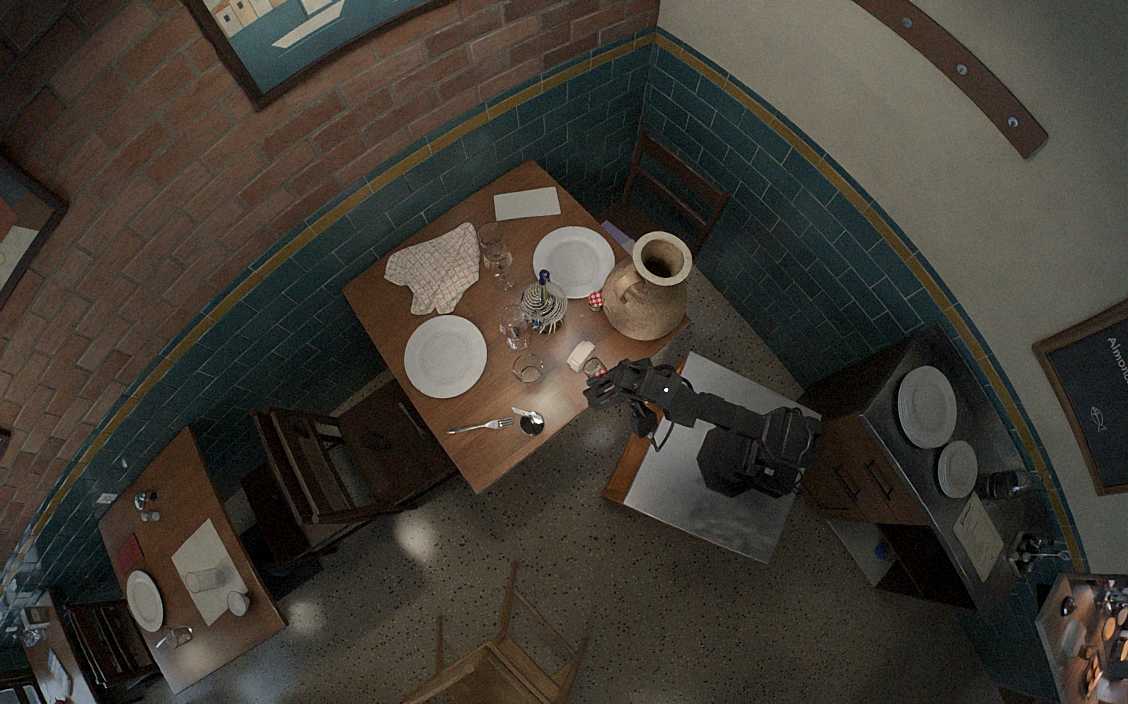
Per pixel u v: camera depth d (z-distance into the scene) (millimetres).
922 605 1555
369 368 1939
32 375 599
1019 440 864
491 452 1202
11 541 709
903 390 1012
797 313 1680
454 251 1346
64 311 610
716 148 1482
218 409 1339
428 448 1495
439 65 937
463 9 829
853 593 1634
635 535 1803
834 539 1730
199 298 952
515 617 1708
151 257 747
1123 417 450
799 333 1745
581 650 1502
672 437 1180
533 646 1663
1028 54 378
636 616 1690
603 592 1732
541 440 1208
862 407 1084
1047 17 285
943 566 1225
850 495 1346
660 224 2191
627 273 990
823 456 1387
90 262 610
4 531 664
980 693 1269
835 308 1453
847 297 1364
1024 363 766
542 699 961
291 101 751
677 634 1652
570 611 1710
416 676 1617
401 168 1150
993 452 963
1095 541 576
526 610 1717
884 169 927
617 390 792
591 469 1899
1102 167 342
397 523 1846
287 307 1253
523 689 991
